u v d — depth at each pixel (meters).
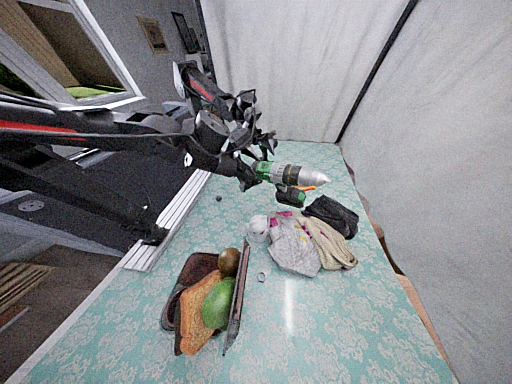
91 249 1.274
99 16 1.689
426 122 0.468
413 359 0.376
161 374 0.362
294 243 0.470
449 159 0.402
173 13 2.451
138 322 0.417
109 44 1.765
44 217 0.920
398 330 0.402
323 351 0.373
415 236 0.450
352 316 0.413
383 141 0.629
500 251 0.322
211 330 0.339
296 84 0.863
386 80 0.698
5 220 0.840
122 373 0.369
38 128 0.228
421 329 0.407
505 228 0.317
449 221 0.387
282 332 0.391
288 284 0.457
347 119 0.914
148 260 0.491
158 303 0.439
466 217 0.363
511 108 0.348
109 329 0.415
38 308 1.227
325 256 0.441
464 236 0.359
